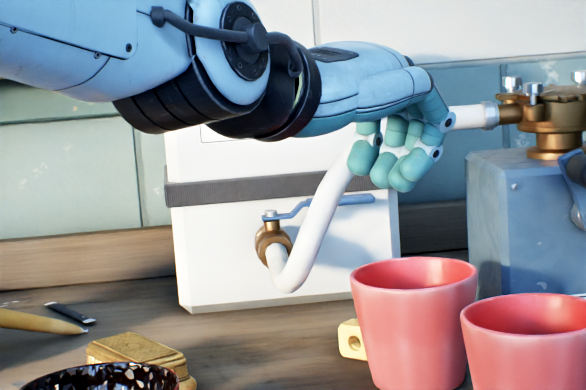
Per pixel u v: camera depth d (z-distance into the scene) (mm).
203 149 1247
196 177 1252
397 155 888
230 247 1268
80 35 556
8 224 1452
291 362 1107
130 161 1453
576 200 1020
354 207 1274
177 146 1244
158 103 648
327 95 741
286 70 702
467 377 1035
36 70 557
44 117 1412
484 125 1090
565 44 1479
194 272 1269
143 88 607
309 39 1448
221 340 1189
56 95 1409
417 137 867
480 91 1479
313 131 749
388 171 883
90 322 1284
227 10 640
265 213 1211
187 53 620
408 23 1456
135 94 612
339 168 1047
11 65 546
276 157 1256
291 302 1294
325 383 1045
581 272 1062
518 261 1054
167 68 608
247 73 646
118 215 1463
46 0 537
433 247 1477
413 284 1060
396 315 967
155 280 1443
